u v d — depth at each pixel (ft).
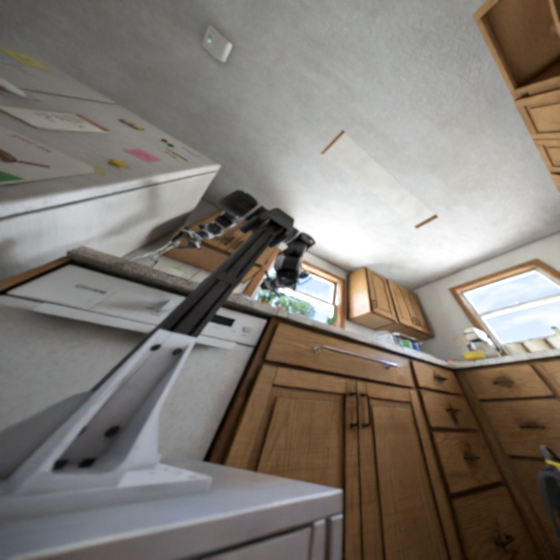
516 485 2.844
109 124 2.372
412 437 2.409
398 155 4.757
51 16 3.194
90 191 1.698
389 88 3.839
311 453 1.669
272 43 3.404
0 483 0.494
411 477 2.056
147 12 3.160
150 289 1.834
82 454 0.607
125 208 2.274
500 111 4.103
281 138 4.495
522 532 2.425
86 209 1.825
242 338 2.039
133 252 3.518
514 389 3.483
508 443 3.118
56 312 1.325
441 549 1.768
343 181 5.251
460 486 2.337
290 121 4.251
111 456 0.587
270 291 2.678
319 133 4.417
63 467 0.537
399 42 3.389
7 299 1.294
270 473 1.434
